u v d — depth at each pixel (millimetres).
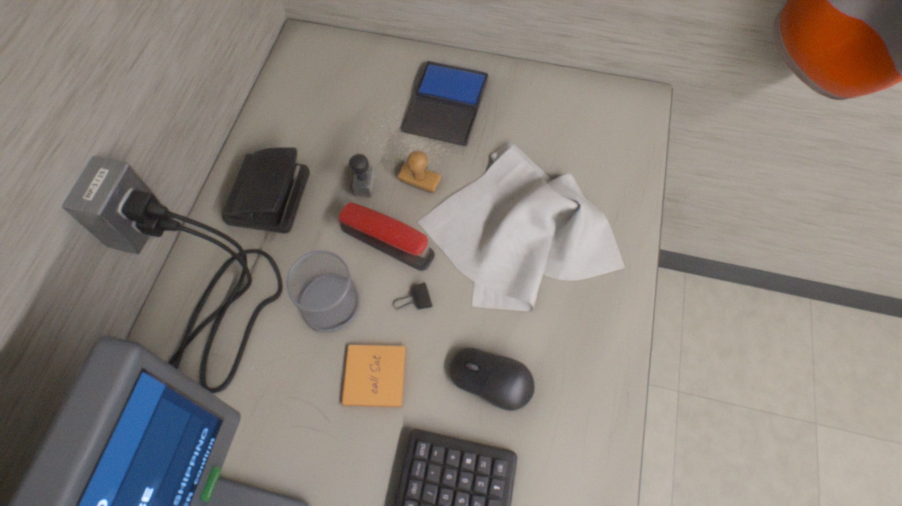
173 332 939
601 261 983
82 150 780
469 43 1199
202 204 1048
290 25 1249
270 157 1018
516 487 826
